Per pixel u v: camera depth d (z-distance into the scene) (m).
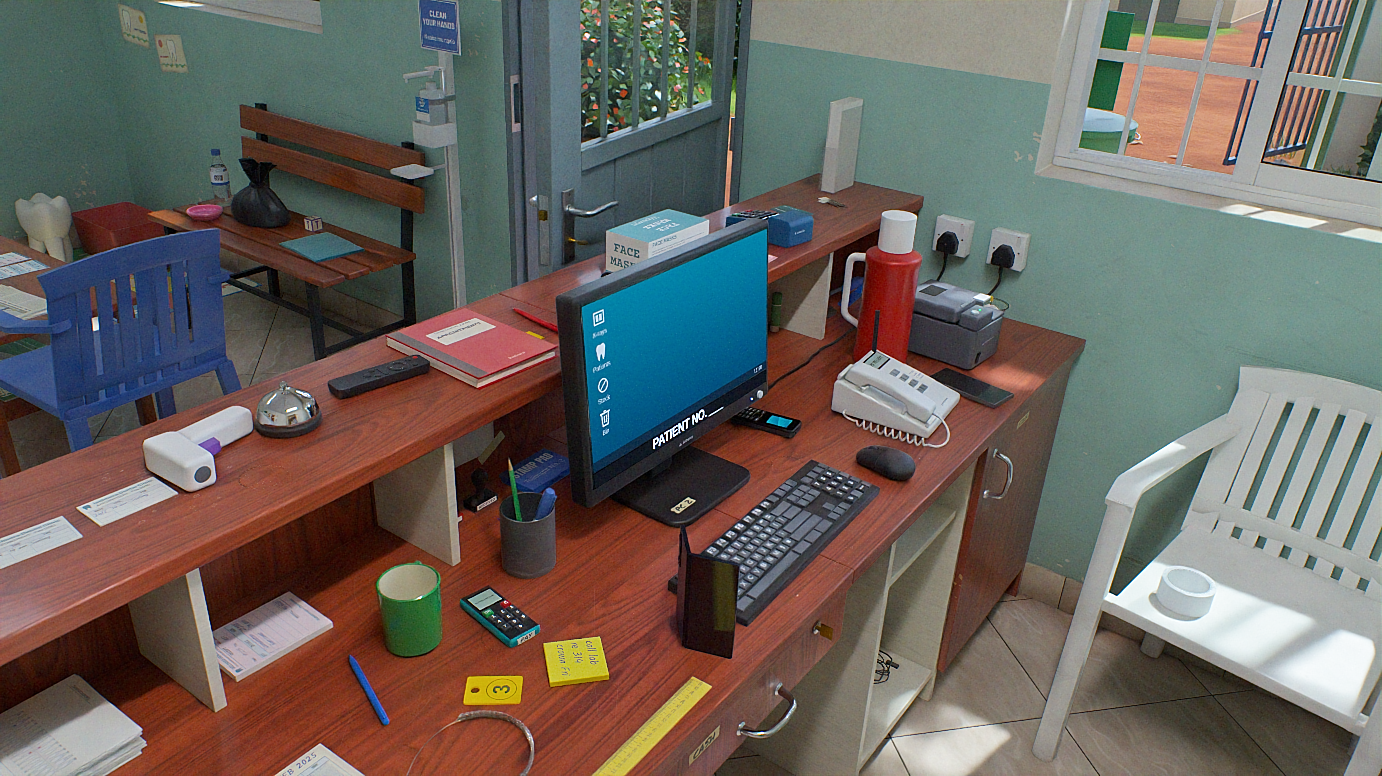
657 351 1.585
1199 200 2.236
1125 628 2.619
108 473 1.261
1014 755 2.254
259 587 1.468
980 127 2.411
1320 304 2.122
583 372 1.453
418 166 3.338
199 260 2.663
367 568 1.522
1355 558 2.111
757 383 1.856
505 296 1.833
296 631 1.379
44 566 1.095
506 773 1.193
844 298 2.240
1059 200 2.361
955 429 1.992
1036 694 2.427
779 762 2.191
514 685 1.317
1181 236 2.234
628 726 1.267
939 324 2.228
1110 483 2.522
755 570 1.530
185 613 1.202
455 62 3.349
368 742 1.225
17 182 4.493
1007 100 2.353
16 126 4.425
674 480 1.757
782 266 2.048
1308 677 1.881
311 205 4.091
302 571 1.509
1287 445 2.176
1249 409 2.208
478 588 1.492
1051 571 2.695
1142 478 2.031
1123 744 2.298
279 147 3.958
